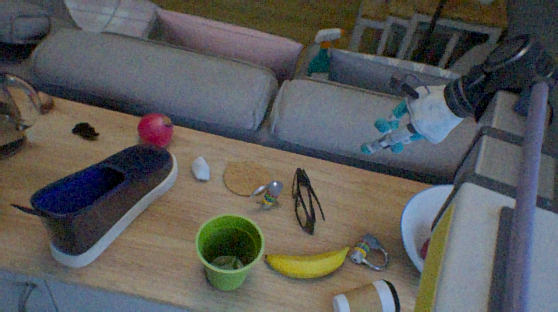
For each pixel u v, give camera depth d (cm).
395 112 84.4
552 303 41.9
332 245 102.0
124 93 116.9
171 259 95.6
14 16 117.1
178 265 94.9
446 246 45.5
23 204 100.0
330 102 116.3
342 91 120.0
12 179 103.5
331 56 143.2
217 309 90.2
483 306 40.8
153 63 118.5
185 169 110.4
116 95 117.6
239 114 115.3
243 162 113.0
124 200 94.1
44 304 103.6
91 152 110.4
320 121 113.5
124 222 97.5
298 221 104.6
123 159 97.7
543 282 43.1
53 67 117.1
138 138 114.7
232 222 91.4
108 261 93.9
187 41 146.1
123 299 95.8
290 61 144.9
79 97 125.1
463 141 113.6
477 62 187.3
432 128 77.0
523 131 57.9
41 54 117.3
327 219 106.1
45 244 94.9
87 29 189.7
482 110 65.7
